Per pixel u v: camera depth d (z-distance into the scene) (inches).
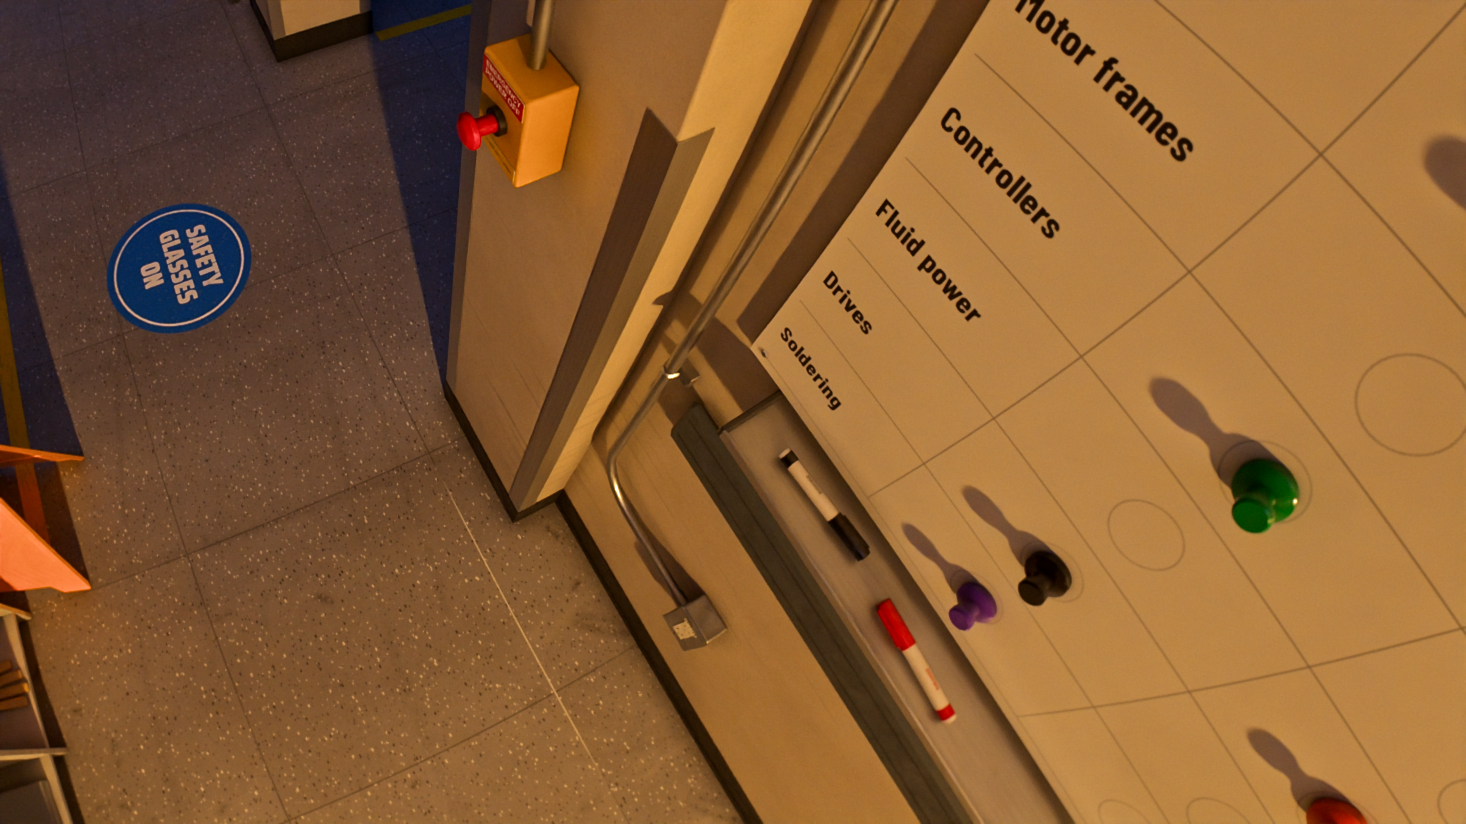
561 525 63.76
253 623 57.13
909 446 22.71
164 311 75.93
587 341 35.63
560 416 42.75
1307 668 10.00
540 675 55.32
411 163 89.78
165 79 97.51
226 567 60.05
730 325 31.97
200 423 68.51
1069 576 16.91
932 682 21.16
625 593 56.26
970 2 16.82
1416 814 6.92
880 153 21.36
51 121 92.21
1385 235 8.38
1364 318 8.92
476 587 60.09
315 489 65.16
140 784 47.63
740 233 29.37
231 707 52.47
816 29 22.26
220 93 96.11
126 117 93.01
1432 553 7.51
